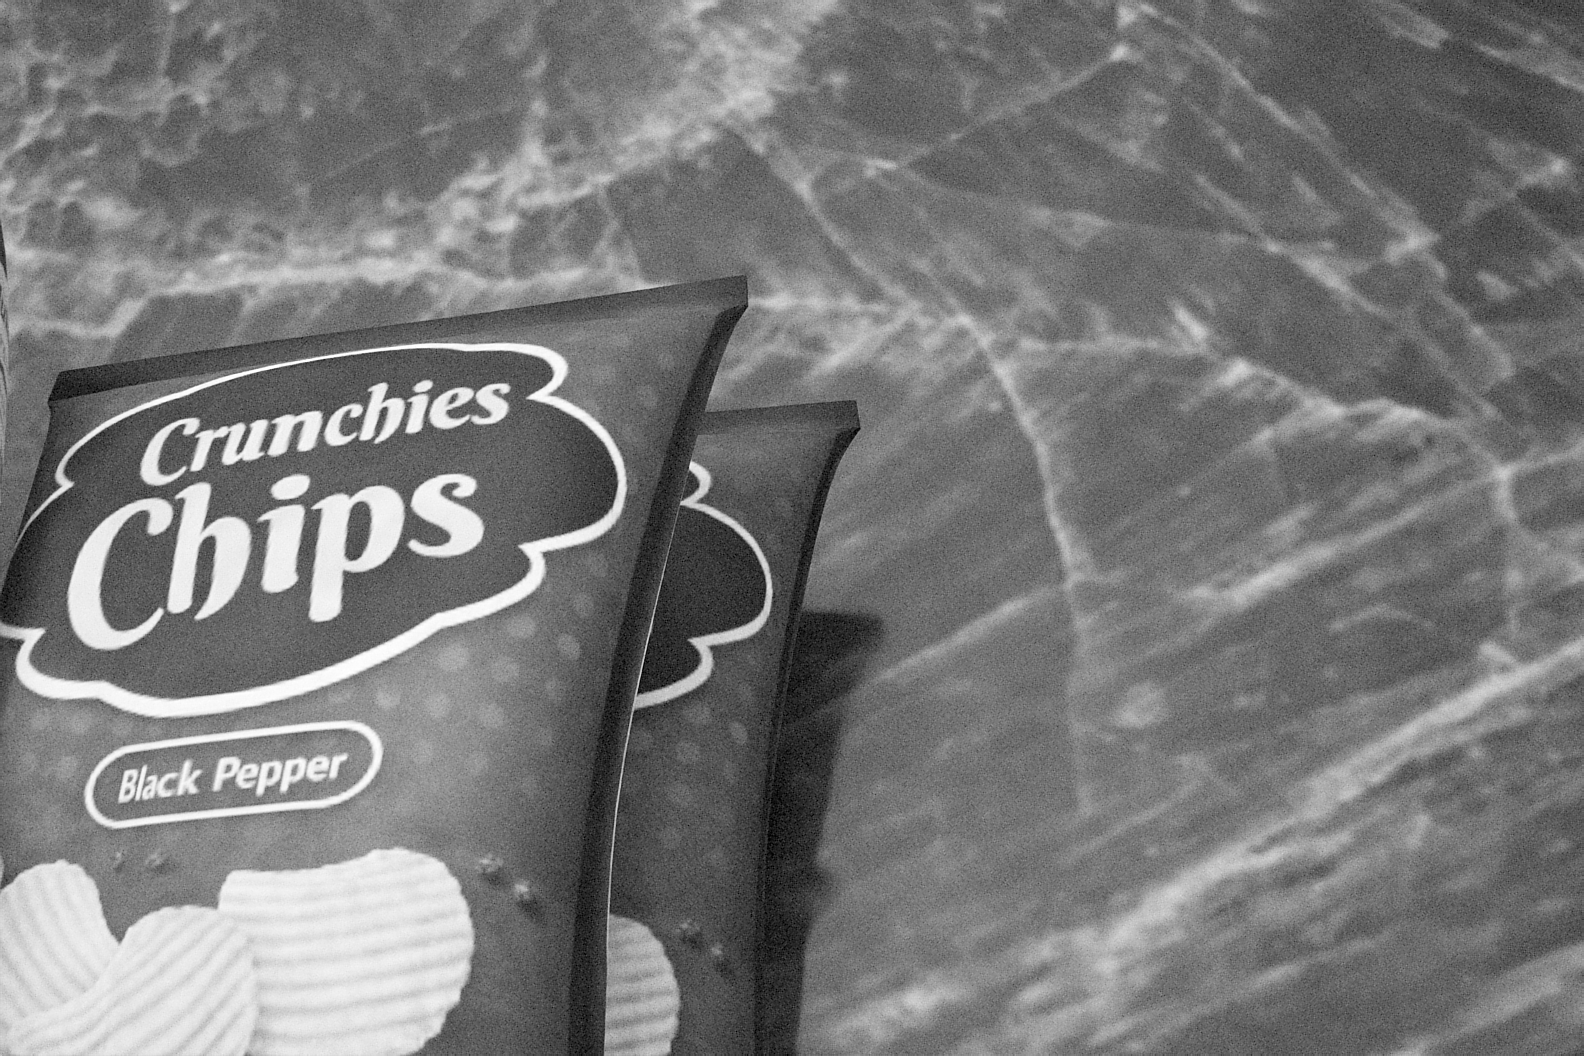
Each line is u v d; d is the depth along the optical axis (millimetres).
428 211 646
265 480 505
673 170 647
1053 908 547
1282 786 557
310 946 454
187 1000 457
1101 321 617
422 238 642
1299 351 609
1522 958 534
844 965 545
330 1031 447
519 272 635
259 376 526
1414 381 603
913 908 550
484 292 633
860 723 571
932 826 558
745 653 533
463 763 463
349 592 485
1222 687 569
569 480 490
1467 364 604
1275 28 656
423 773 463
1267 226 627
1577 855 544
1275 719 565
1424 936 538
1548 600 573
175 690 486
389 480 497
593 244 638
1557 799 551
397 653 475
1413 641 571
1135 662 574
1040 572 586
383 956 450
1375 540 584
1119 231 629
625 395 501
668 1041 492
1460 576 578
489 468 492
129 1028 459
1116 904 547
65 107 672
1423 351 607
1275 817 554
